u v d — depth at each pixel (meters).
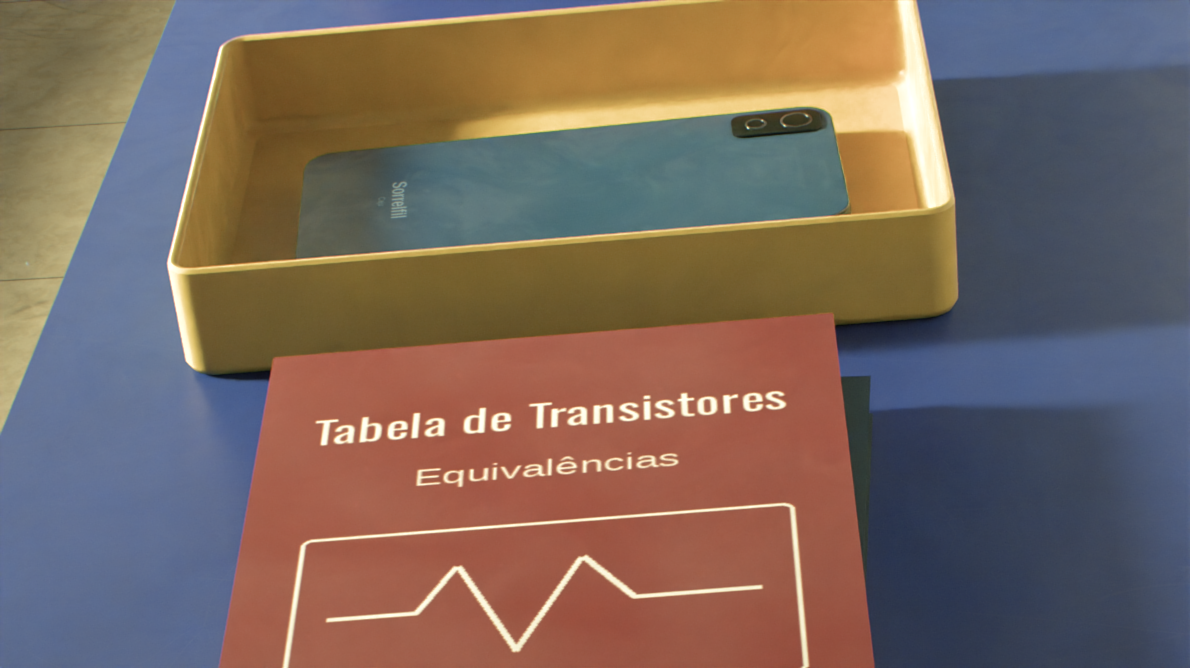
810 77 1.027
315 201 0.967
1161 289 0.905
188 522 0.846
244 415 0.890
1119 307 0.898
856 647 0.723
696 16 1.015
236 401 0.897
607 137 0.987
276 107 1.031
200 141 0.957
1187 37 1.041
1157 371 0.868
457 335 0.900
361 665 0.734
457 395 0.833
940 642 0.771
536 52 1.021
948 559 0.801
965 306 0.906
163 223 0.992
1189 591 0.780
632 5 1.013
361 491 0.797
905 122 0.999
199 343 0.901
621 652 0.730
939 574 0.795
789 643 0.727
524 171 0.972
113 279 0.964
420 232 0.944
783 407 0.814
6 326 3.978
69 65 4.622
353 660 0.736
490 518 0.782
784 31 1.018
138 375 0.914
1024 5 1.072
